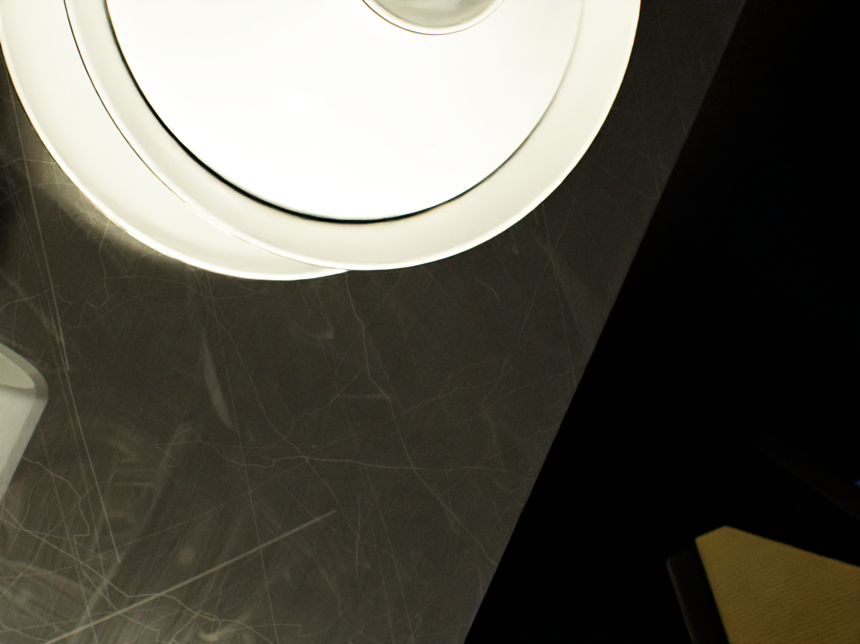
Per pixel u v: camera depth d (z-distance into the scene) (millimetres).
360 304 290
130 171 255
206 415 280
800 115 1407
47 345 266
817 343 1447
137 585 278
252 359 283
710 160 1370
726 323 1399
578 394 1340
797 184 1415
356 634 298
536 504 1335
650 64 311
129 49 207
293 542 290
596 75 234
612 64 233
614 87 232
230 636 287
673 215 1360
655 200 316
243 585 287
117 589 277
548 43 224
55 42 248
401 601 302
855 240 1452
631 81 310
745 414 1420
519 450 309
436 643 306
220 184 215
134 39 206
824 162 1425
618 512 1373
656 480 1386
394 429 297
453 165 223
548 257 307
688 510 1405
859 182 1446
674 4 312
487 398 304
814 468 1290
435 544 303
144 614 279
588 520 1360
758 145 1391
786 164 1407
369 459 295
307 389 288
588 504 1358
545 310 308
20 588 269
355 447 293
